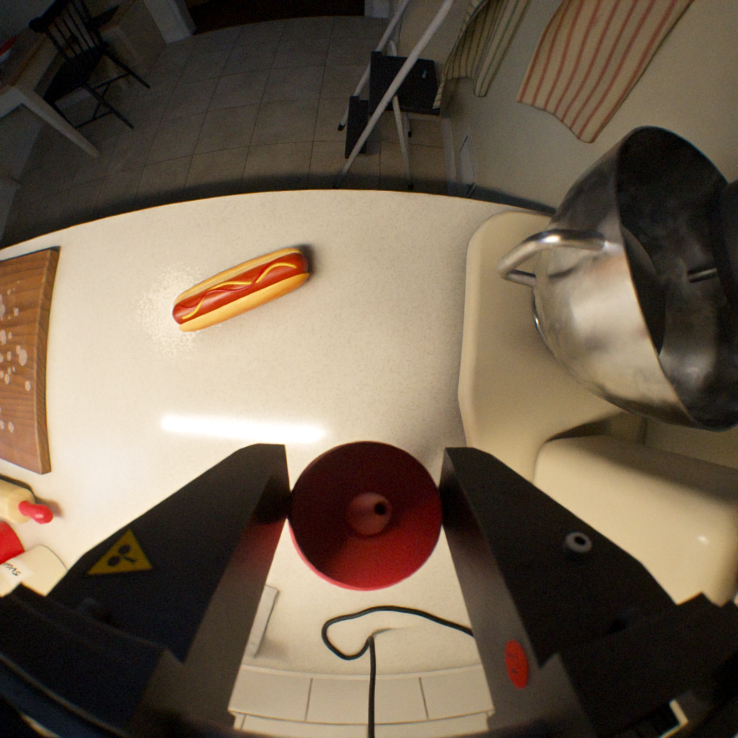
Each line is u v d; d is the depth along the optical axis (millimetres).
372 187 1214
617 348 123
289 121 1204
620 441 211
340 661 280
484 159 816
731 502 78
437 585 286
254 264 255
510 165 656
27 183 1123
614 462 164
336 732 192
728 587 66
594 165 127
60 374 271
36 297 251
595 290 125
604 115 289
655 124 223
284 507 90
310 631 279
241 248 284
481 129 803
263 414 282
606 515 148
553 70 305
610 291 115
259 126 1198
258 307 284
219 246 283
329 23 1225
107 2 677
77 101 1137
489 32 503
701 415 134
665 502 108
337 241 288
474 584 57
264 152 1197
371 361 287
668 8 105
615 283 111
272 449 90
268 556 70
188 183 1179
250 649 265
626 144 123
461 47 589
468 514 68
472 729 188
